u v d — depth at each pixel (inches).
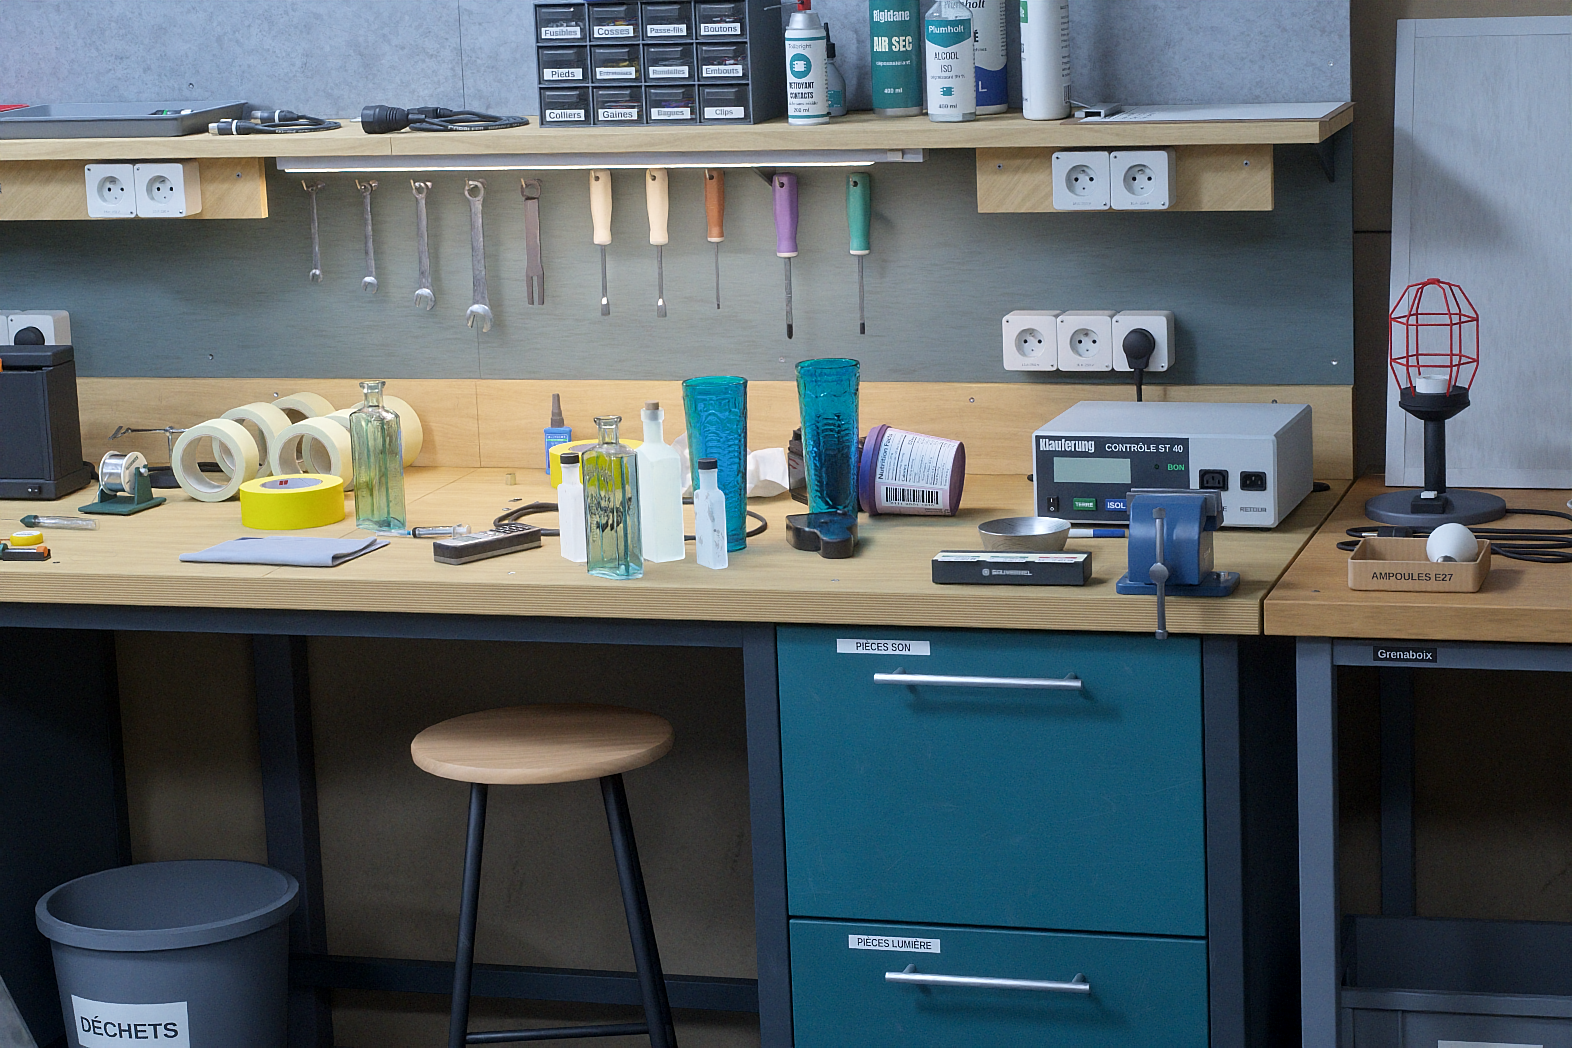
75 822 203.96
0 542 178.65
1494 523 172.25
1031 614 161.37
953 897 166.37
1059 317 185.98
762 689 167.09
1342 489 182.04
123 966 187.30
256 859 212.01
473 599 169.11
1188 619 159.32
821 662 165.99
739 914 203.76
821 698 166.33
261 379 201.37
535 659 204.33
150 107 199.36
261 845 211.73
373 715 207.96
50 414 192.66
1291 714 175.41
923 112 186.35
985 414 189.37
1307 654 159.31
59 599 175.48
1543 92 180.89
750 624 166.63
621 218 193.83
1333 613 157.40
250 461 191.28
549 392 196.22
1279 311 184.54
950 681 162.52
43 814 200.43
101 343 204.28
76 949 188.35
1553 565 162.64
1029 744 163.86
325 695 208.60
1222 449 171.82
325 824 210.24
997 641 163.34
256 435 201.81
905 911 167.19
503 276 196.44
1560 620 154.60
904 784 165.98
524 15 193.17
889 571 167.30
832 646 165.68
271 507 183.00
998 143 176.63
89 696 205.28
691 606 166.01
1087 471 174.15
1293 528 173.07
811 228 190.87
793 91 181.46
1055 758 163.63
